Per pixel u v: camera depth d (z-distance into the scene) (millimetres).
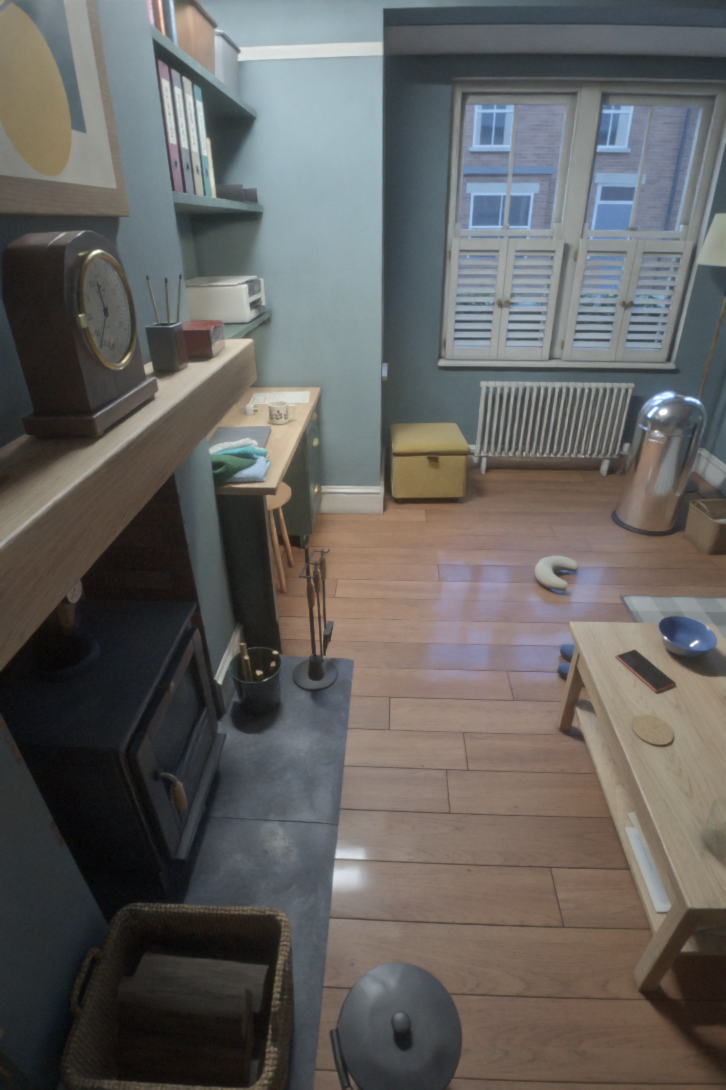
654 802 1154
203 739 1541
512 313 3886
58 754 1120
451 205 3146
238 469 1826
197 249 2626
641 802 1173
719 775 1206
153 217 1301
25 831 869
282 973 958
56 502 641
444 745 1809
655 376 3486
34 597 602
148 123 1251
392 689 2033
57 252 731
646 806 1150
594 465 3792
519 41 2529
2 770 817
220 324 1351
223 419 2461
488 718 1907
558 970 1237
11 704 1174
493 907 1365
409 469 3234
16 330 760
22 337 764
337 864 1468
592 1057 1093
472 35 2455
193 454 1621
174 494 1513
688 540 2951
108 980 1027
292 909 1357
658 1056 1088
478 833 1540
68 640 1217
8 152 759
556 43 2548
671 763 1238
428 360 3524
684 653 1498
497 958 1264
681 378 3482
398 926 1330
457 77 2786
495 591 2566
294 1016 1160
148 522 1563
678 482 2858
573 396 3583
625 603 2461
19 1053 836
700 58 2671
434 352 3497
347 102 2303
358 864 1468
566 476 3716
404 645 2245
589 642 1609
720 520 2946
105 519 754
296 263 2636
